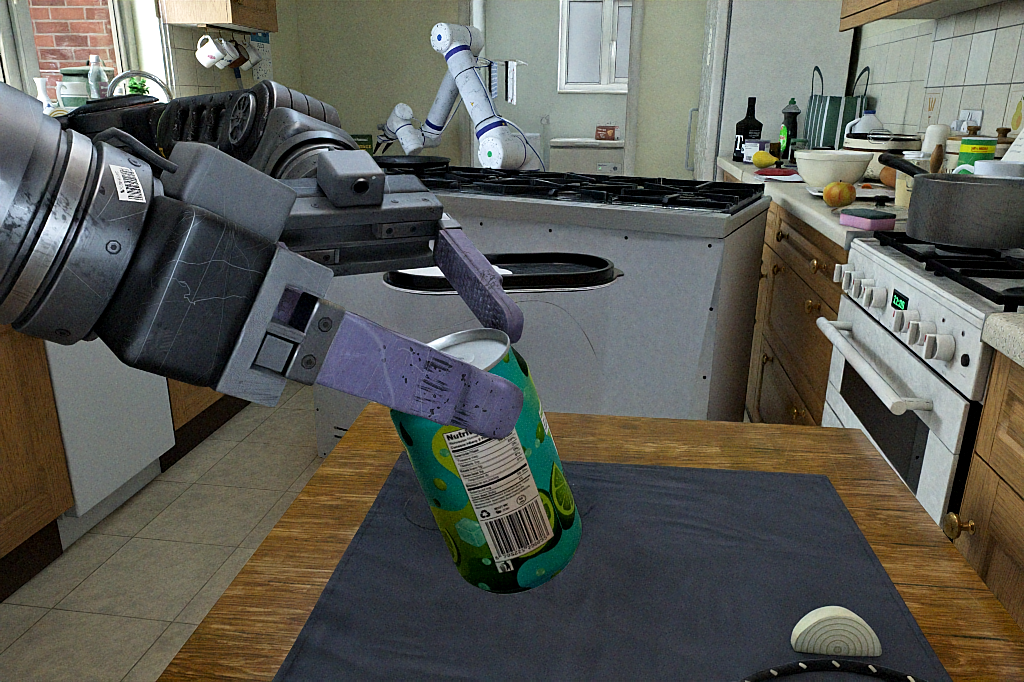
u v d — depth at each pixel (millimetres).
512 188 1950
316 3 4293
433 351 269
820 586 691
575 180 2140
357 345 248
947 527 968
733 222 1670
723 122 3571
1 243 196
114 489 2057
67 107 2634
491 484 324
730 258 1708
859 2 2407
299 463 2464
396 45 4301
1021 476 861
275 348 231
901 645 616
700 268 1657
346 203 446
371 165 451
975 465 968
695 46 4081
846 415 1450
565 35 6517
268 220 254
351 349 247
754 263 2015
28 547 1841
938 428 1044
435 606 657
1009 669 593
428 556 728
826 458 943
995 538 913
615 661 595
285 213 257
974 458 972
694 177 4103
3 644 1636
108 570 1895
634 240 1711
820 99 3222
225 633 621
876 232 1432
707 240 1633
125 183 218
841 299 1522
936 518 1035
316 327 236
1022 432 865
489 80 5848
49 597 1791
